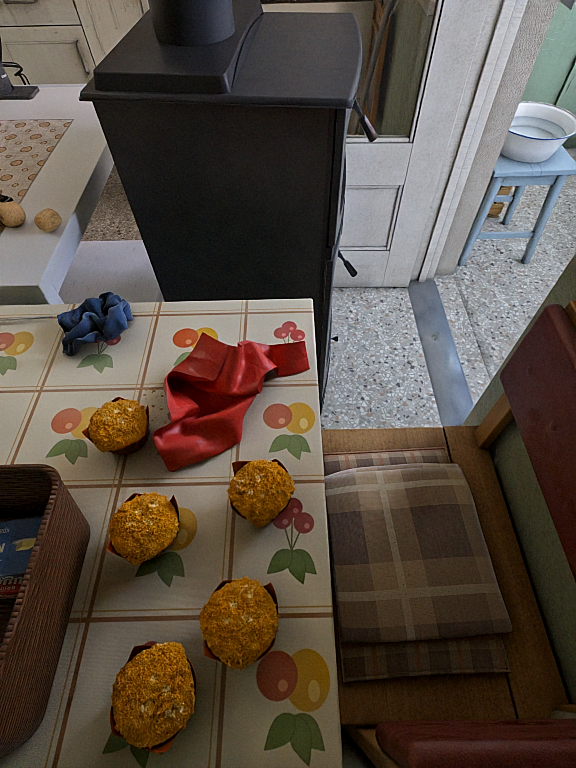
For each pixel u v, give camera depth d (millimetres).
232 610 436
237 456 597
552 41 2077
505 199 1989
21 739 394
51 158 1065
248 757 413
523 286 1853
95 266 1627
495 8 1117
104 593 499
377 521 787
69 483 578
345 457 896
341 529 785
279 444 606
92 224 2170
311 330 731
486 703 671
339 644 719
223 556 520
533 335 655
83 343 697
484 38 1169
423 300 1808
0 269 823
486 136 1416
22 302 846
